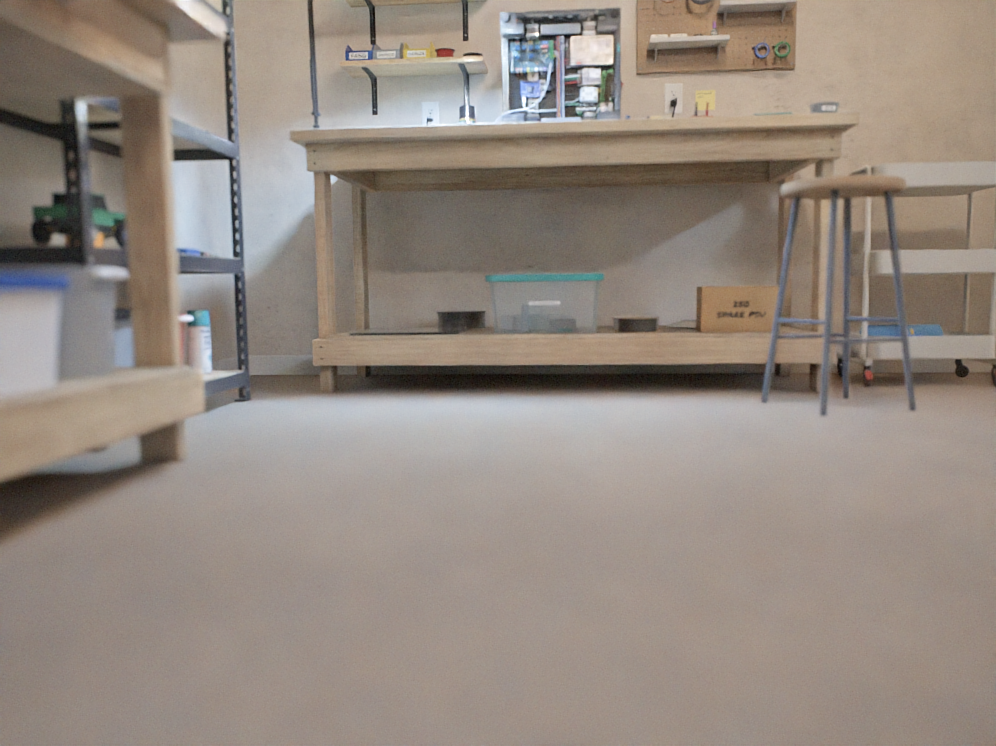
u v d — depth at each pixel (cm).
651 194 342.9
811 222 338.5
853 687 74.2
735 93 336.0
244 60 352.0
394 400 273.3
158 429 176.1
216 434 211.6
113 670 79.4
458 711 70.8
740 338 277.6
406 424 223.7
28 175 222.6
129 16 149.7
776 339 252.9
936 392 276.3
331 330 296.5
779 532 121.2
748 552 112.2
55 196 204.4
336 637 86.3
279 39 349.8
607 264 347.4
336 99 350.3
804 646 82.7
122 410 147.0
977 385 294.0
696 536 119.8
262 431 215.3
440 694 73.8
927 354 289.5
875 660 79.5
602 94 297.4
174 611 93.9
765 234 340.6
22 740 67.1
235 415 244.2
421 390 299.8
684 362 280.0
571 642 84.4
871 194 242.7
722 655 80.9
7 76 149.3
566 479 156.7
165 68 162.9
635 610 92.5
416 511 135.3
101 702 73.2
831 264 229.0
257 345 364.1
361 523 128.7
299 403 268.8
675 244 344.1
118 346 207.5
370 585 101.5
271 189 356.6
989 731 66.6
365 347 289.1
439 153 280.1
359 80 348.6
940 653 80.8
